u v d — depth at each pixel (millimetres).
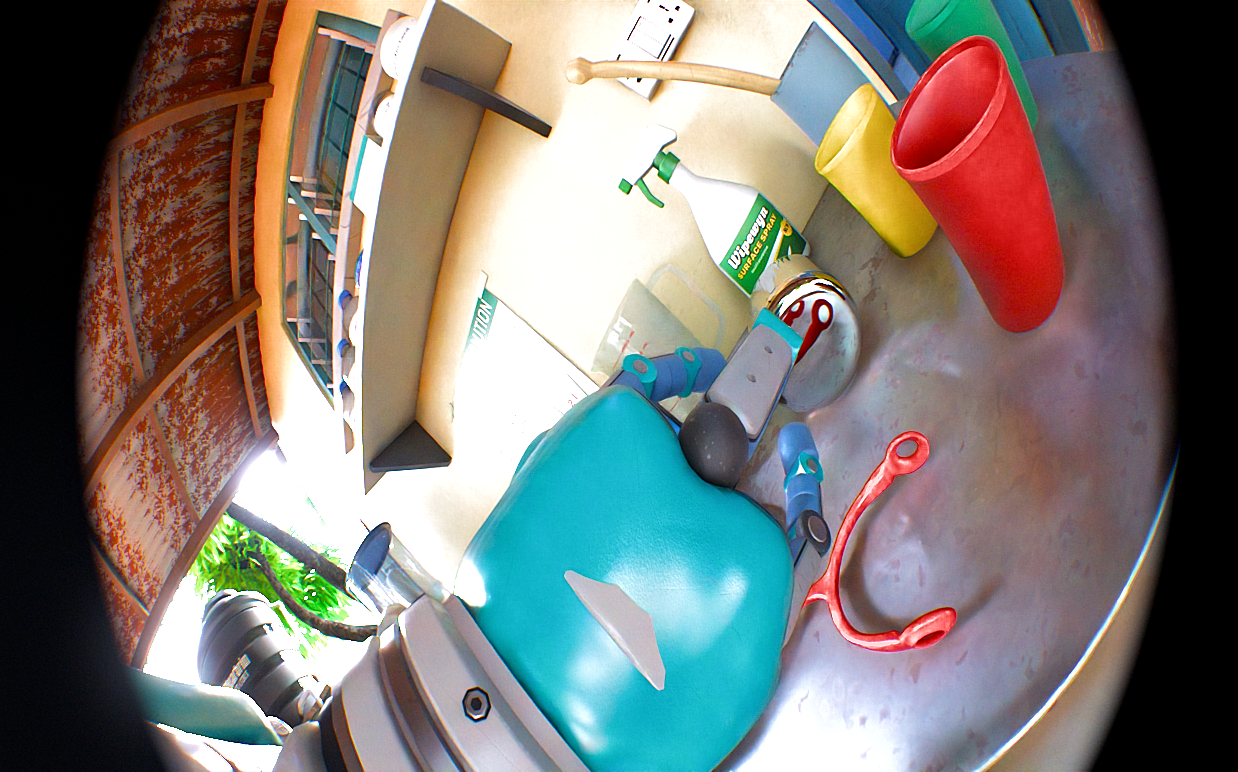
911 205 161
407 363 647
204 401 635
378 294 460
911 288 177
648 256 532
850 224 306
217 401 745
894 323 186
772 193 454
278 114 567
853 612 125
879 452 159
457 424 754
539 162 514
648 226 516
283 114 564
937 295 147
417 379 722
